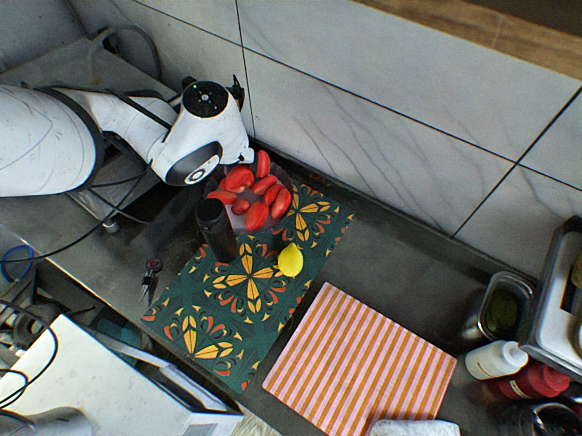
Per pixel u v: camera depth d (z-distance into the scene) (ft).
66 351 2.597
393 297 2.895
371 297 2.895
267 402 2.533
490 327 2.681
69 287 4.074
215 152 1.959
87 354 2.586
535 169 2.054
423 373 2.611
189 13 2.651
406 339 2.726
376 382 2.583
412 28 1.831
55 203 3.336
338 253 3.083
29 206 3.321
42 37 3.418
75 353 2.590
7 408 2.421
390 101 2.253
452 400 2.535
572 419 2.180
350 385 2.574
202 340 2.728
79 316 3.933
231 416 3.906
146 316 2.817
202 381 5.175
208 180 3.456
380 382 2.583
